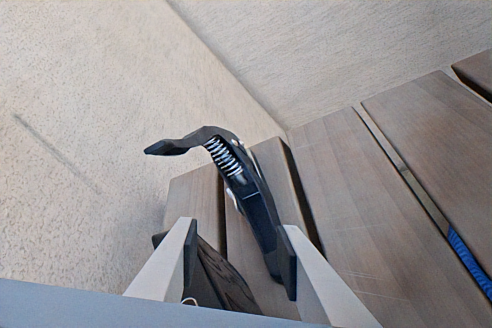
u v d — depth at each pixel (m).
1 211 0.306
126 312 0.060
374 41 1.074
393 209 0.250
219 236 0.333
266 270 0.273
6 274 0.278
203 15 1.135
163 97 0.688
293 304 0.241
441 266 0.207
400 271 0.218
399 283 0.213
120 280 0.356
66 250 0.330
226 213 0.348
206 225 0.352
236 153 0.338
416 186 1.191
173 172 0.552
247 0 1.086
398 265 0.221
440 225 1.054
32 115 0.401
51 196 0.354
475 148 0.249
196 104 0.795
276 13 1.088
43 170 0.366
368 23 1.052
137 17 0.845
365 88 1.152
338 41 1.094
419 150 0.274
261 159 0.380
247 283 0.274
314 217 0.285
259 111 1.180
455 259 0.206
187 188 0.420
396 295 0.209
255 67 1.189
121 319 0.058
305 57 1.139
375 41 1.073
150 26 0.876
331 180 0.302
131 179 0.465
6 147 0.349
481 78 0.291
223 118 0.874
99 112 0.500
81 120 0.460
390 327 0.199
